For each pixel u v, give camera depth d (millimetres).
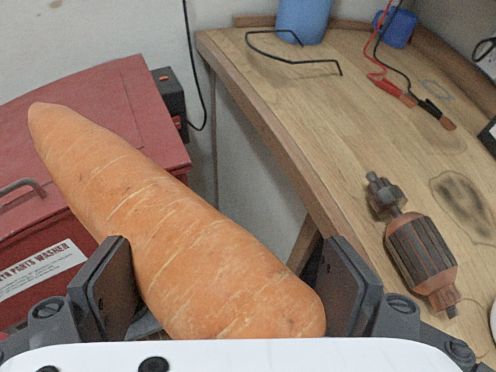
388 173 360
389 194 288
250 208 714
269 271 105
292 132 358
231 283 100
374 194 311
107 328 83
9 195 289
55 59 352
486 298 330
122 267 96
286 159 360
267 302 99
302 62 351
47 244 344
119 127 331
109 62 379
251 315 98
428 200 357
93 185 103
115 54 409
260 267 104
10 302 408
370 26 497
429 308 313
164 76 419
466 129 434
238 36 429
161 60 470
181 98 433
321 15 375
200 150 799
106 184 103
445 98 456
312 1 342
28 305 447
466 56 431
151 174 108
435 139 403
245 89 376
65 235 348
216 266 100
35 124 113
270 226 634
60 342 56
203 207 108
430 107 412
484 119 464
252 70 394
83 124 112
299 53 428
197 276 99
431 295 284
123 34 374
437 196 363
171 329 109
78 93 347
